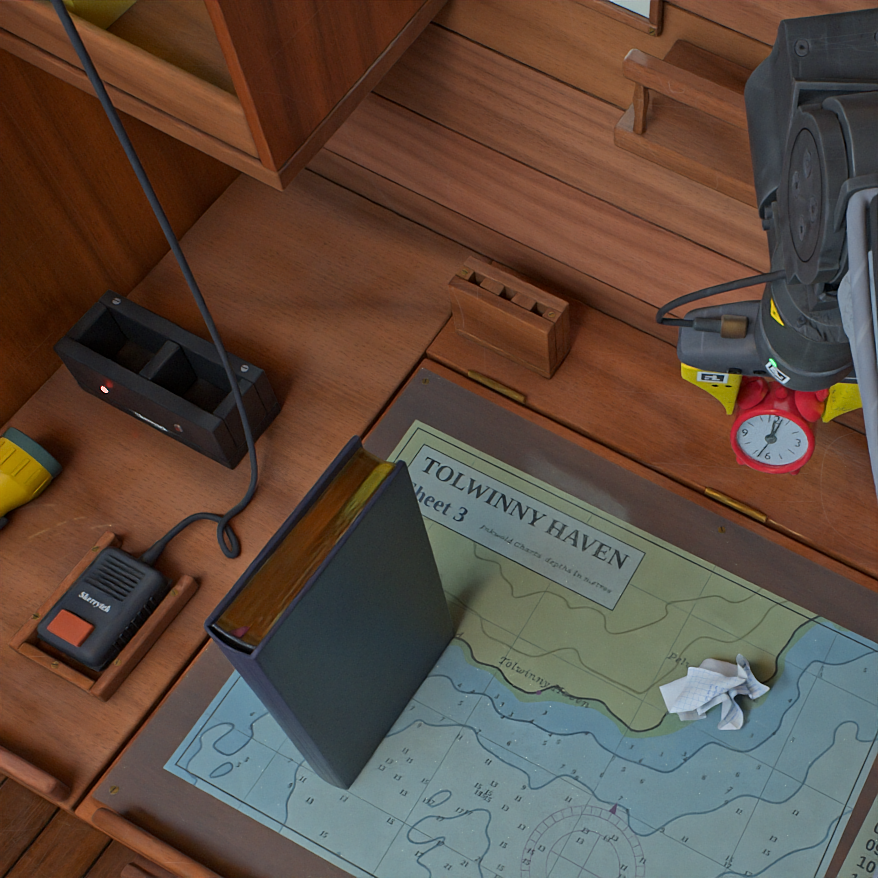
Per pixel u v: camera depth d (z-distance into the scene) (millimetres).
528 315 922
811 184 375
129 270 985
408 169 988
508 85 846
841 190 351
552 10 771
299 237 1027
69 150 879
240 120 685
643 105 678
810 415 664
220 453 901
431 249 1026
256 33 642
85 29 700
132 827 768
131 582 844
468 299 933
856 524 918
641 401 963
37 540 889
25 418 936
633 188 864
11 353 911
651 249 908
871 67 421
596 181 879
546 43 796
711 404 964
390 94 923
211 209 1036
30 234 879
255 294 998
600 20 757
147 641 844
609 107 812
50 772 812
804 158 379
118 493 910
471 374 963
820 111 369
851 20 420
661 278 930
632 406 961
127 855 1663
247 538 896
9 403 931
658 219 877
